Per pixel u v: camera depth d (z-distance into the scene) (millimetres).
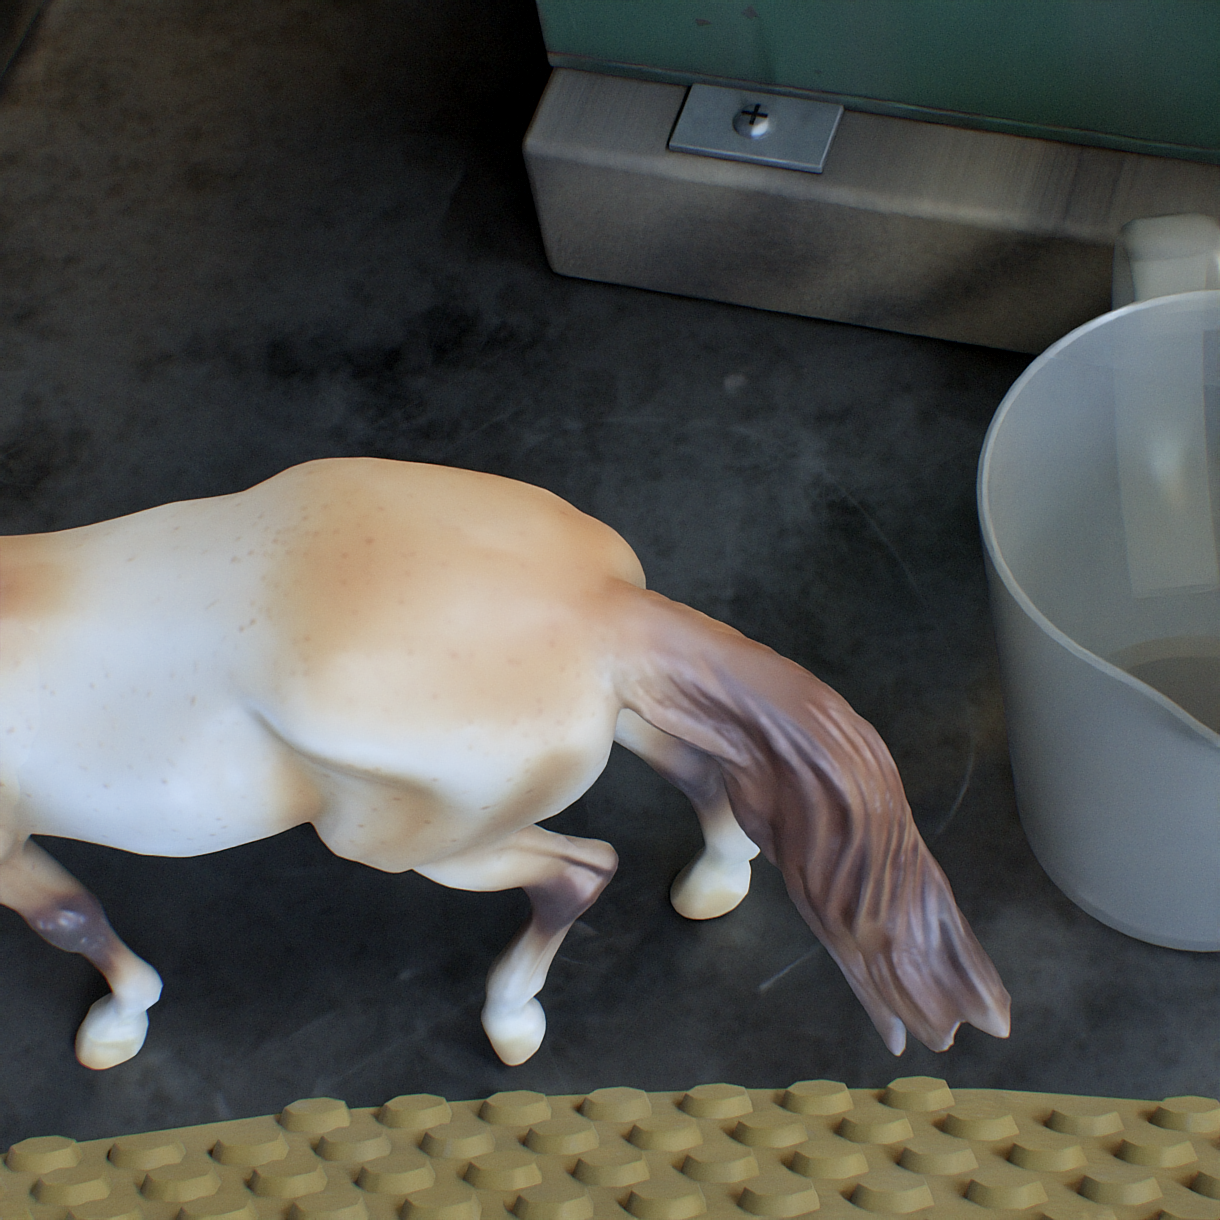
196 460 543
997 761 483
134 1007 459
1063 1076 450
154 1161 109
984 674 493
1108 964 460
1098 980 458
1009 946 464
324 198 577
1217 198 495
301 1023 473
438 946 478
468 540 372
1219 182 497
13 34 607
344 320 558
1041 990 459
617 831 485
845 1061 456
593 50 525
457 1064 465
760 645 381
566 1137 109
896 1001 420
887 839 398
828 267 525
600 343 546
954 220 503
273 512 376
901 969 416
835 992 463
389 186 576
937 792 481
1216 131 491
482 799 374
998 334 526
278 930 484
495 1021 452
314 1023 473
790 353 538
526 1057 457
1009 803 478
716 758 384
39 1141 111
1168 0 468
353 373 550
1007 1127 109
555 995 470
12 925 491
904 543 511
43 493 543
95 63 607
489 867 407
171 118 595
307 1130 113
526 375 544
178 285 569
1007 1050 454
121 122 596
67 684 376
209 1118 466
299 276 566
